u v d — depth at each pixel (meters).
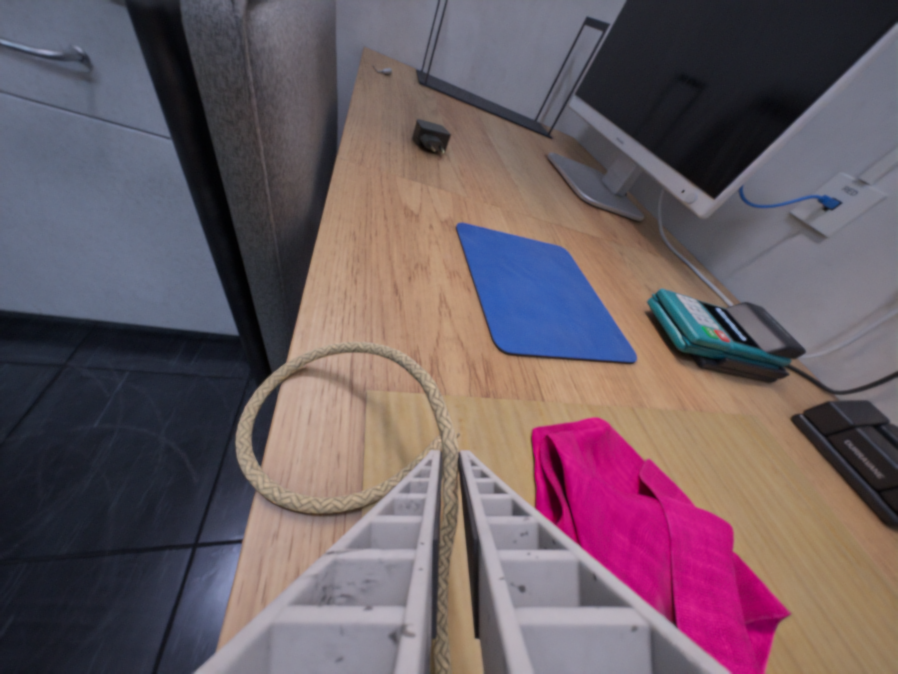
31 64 0.437
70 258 0.664
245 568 0.125
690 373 0.342
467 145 0.585
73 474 0.657
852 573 0.234
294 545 0.135
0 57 0.429
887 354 0.411
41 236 0.621
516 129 0.821
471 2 0.790
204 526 0.676
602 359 0.294
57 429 0.693
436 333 0.246
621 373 0.297
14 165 0.525
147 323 0.829
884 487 0.291
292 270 0.283
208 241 0.246
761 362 0.374
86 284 0.717
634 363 0.316
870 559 0.250
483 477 0.103
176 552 0.637
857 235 0.449
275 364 0.351
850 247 0.454
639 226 0.642
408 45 0.837
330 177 0.500
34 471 0.640
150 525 0.649
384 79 0.678
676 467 0.240
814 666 0.178
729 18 0.469
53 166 0.533
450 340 0.246
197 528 0.671
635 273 0.471
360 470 0.163
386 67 0.755
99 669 0.521
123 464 0.695
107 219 0.612
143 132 0.514
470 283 0.305
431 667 0.124
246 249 0.237
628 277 0.452
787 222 0.523
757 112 0.419
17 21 0.406
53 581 0.562
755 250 0.558
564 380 0.263
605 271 0.437
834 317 0.459
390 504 0.075
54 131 0.497
